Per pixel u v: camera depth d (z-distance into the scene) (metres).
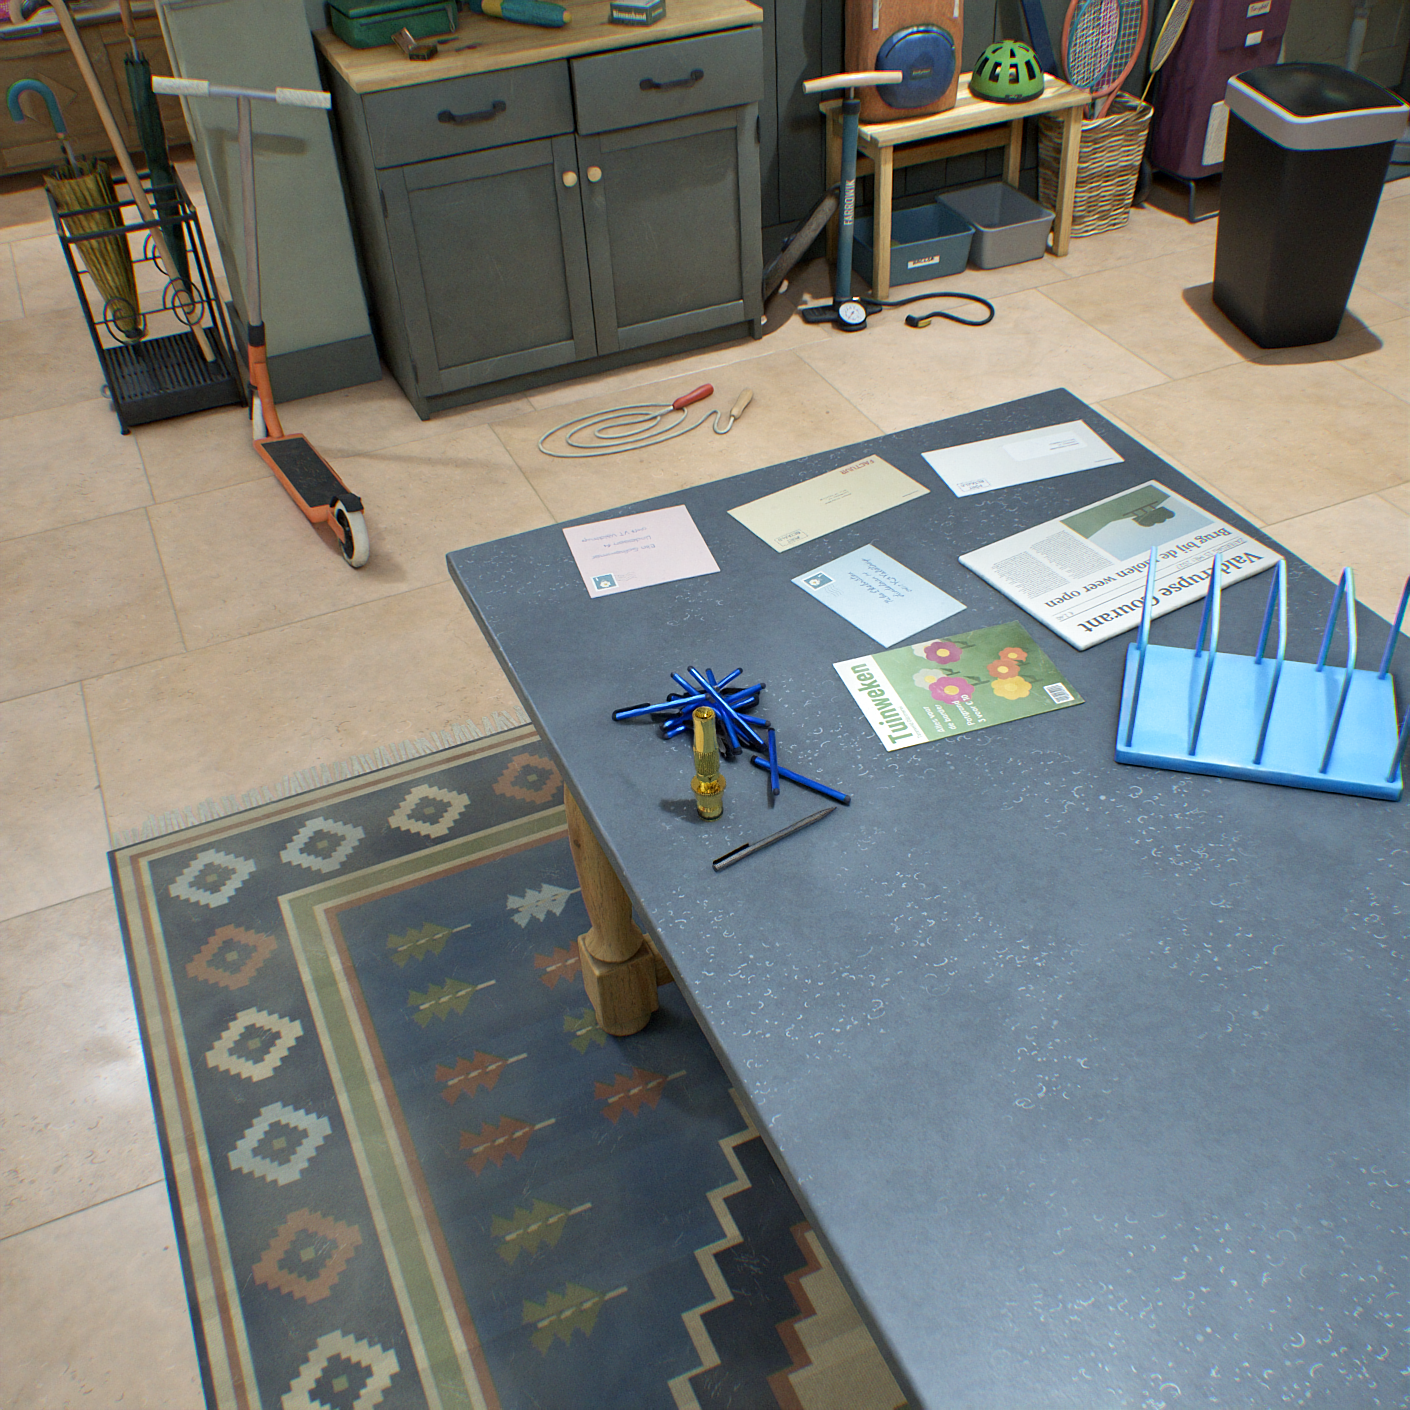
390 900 2.439
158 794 2.675
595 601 1.701
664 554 1.763
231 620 3.077
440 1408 1.794
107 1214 2.026
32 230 4.778
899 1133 1.143
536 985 2.286
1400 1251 1.050
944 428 1.961
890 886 1.340
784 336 3.945
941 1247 1.069
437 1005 2.266
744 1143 2.053
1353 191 3.490
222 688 2.903
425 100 3.245
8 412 3.830
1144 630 1.369
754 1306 1.872
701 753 1.364
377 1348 1.855
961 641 1.606
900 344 3.876
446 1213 1.994
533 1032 2.217
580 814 1.929
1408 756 1.437
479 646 2.966
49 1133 2.131
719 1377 1.805
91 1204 2.039
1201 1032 1.201
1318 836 1.361
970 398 3.638
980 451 1.908
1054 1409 0.978
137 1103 2.163
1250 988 1.233
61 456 3.641
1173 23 4.010
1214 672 1.519
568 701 1.565
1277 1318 1.018
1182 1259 1.054
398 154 3.286
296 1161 2.068
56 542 3.341
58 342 4.135
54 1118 2.150
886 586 1.691
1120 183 4.270
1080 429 1.937
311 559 3.237
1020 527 1.773
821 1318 1.856
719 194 3.646
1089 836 1.376
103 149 5.039
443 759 2.701
